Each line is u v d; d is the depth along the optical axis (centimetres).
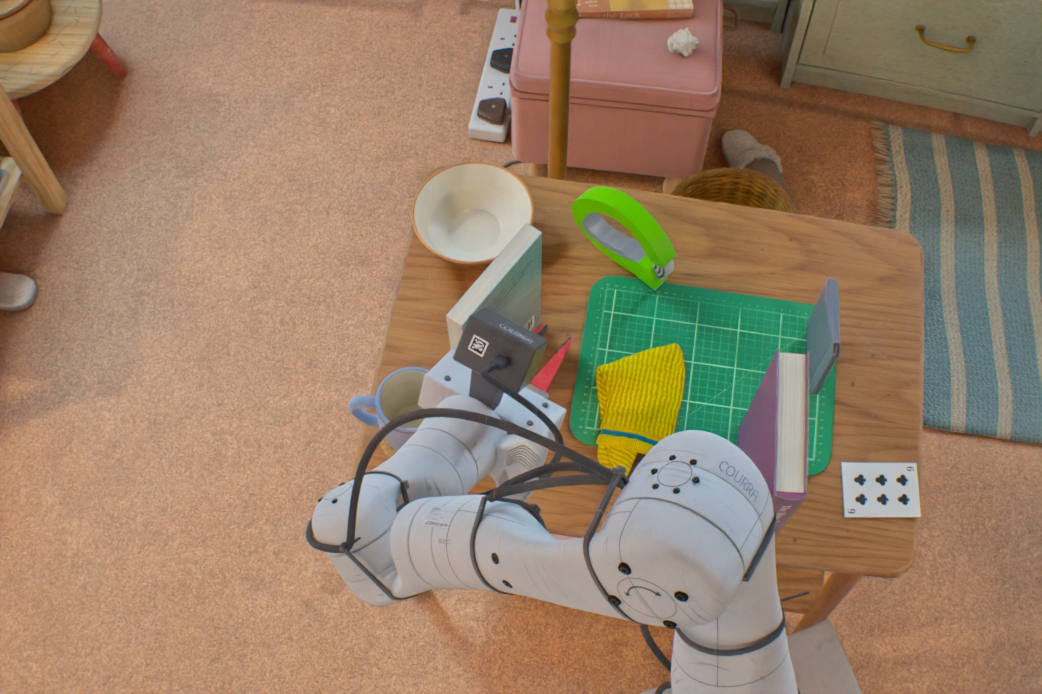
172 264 199.3
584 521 123.6
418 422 127.9
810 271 136.5
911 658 165.4
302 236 201.1
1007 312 190.4
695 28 174.5
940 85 202.1
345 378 188.7
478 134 207.3
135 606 172.0
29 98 218.3
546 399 106.5
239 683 166.6
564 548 69.2
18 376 190.3
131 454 183.5
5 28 186.2
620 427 126.5
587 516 123.8
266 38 222.2
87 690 165.9
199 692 165.9
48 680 166.5
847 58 201.3
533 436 71.3
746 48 218.1
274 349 191.4
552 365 112.5
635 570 64.9
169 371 190.0
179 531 177.5
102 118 214.8
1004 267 194.6
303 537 176.9
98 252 201.0
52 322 194.8
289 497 179.8
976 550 172.6
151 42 223.2
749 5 217.6
